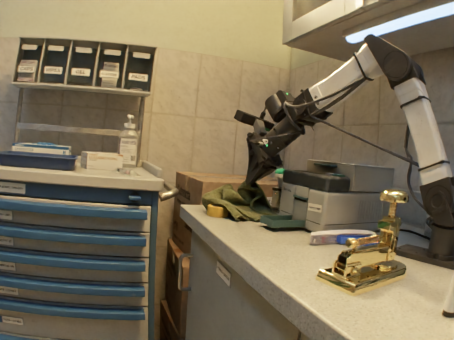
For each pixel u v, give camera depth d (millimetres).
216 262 787
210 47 1568
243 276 537
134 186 976
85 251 940
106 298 966
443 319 297
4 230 819
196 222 822
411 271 479
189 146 1564
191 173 1423
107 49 1320
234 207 852
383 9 666
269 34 1663
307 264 522
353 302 370
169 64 1509
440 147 532
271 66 1676
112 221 965
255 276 496
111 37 1413
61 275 915
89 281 947
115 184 957
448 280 422
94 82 1226
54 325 907
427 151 544
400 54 566
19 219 864
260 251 584
